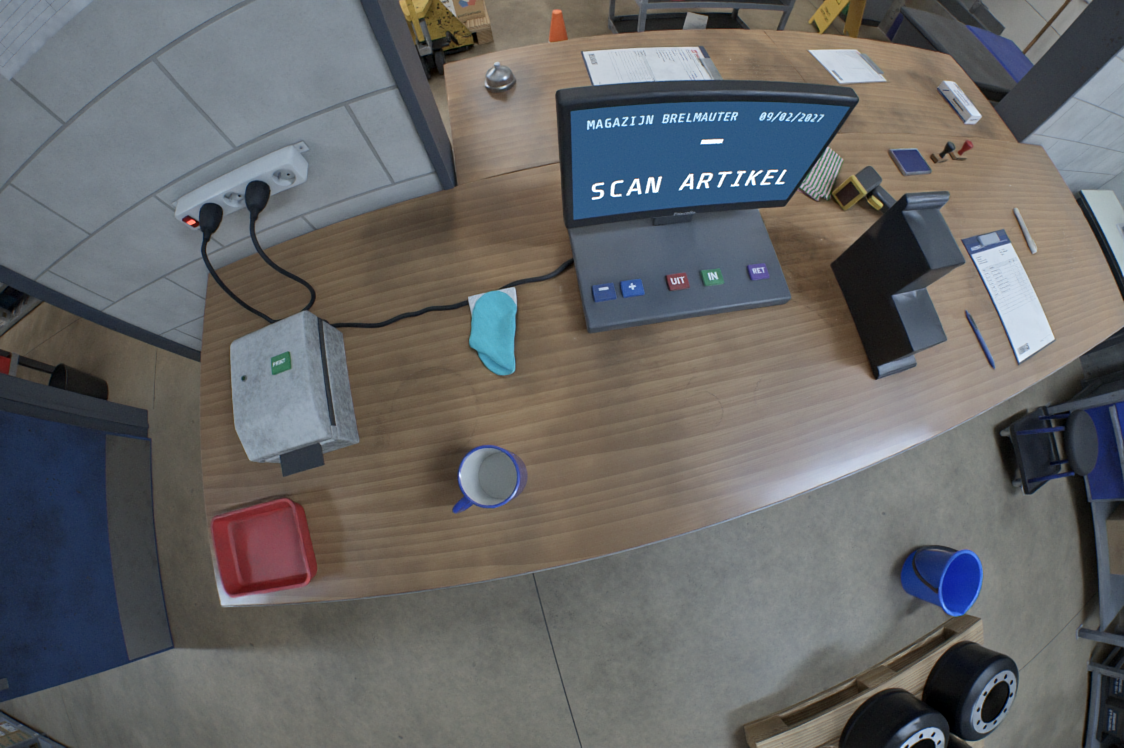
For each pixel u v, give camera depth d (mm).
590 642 1348
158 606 1274
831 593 1362
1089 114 630
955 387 616
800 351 638
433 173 683
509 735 1244
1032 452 1354
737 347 641
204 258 494
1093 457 1030
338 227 714
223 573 516
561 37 1651
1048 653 1149
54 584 776
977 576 1115
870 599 1344
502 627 1365
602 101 365
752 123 410
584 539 571
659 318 621
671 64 817
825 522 1439
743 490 584
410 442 609
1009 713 1086
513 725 1257
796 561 1404
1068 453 1075
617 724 1255
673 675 1305
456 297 669
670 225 659
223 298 683
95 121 299
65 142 290
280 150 506
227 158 481
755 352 639
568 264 675
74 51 203
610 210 556
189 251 623
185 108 370
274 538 563
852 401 615
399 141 587
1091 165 950
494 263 684
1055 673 1102
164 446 1537
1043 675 1115
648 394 624
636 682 1302
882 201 676
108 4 188
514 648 1343
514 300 656
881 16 2228
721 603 1374
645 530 572
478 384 631
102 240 480
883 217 512
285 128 481
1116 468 1058
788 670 1287
